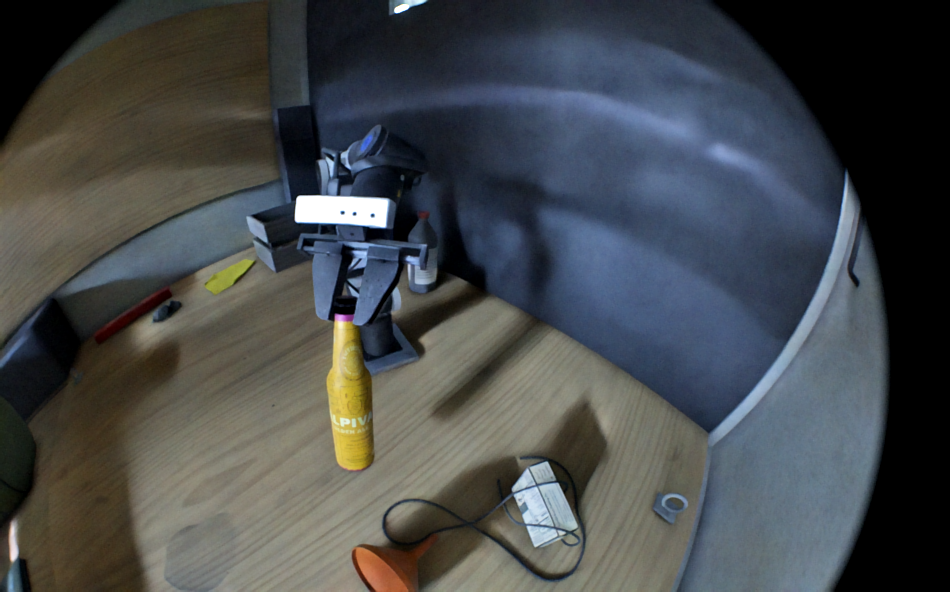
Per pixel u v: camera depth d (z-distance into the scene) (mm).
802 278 145
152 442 432
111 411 472
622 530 338
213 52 434
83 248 540
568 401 536
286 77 750
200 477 398
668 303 439
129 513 311
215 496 377
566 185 488
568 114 378
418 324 712
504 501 362
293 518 370
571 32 226
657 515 343
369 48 544
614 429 482
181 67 393
